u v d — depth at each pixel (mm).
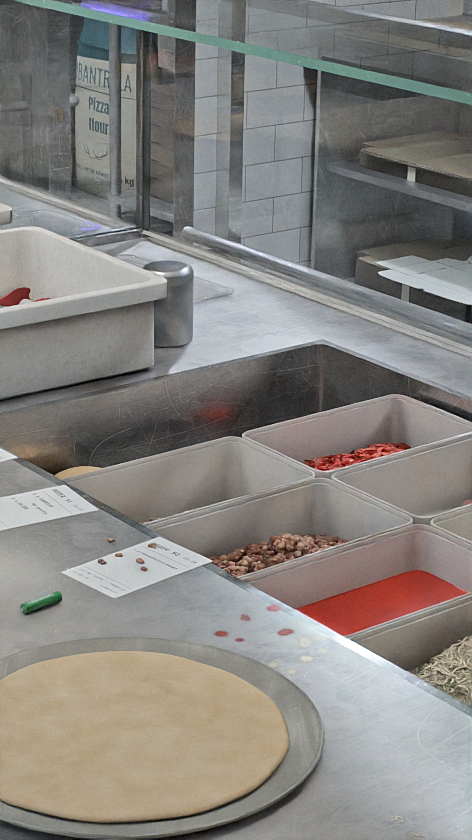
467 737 1591
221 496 2320
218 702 1620
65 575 1875
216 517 2099
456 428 2386
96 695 1627
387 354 2550
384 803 1491
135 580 1866
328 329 2650
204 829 1436
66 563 1902
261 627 1776
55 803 1464
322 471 2203
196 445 2275
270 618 1794
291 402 2590
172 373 2460
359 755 1560
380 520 2118
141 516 2251
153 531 1981
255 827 1456
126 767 1518
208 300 2772
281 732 1575
